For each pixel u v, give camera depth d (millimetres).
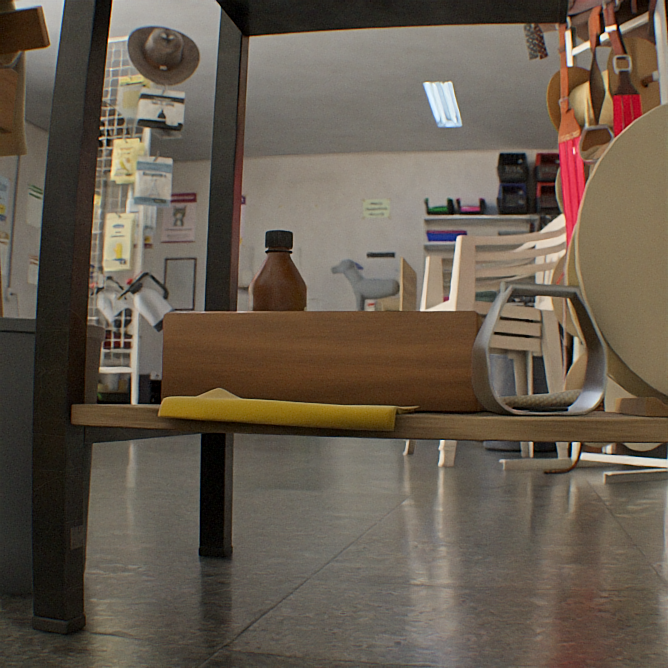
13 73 1152
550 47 6638
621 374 947
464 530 1413
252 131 9231
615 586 961
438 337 797
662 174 765
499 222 9516
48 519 725
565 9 1050
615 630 767
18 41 1168
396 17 1107
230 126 1165
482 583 996
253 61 7188
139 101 3739
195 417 692
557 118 2728
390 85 7720
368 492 1974
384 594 937
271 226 10149
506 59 6959
